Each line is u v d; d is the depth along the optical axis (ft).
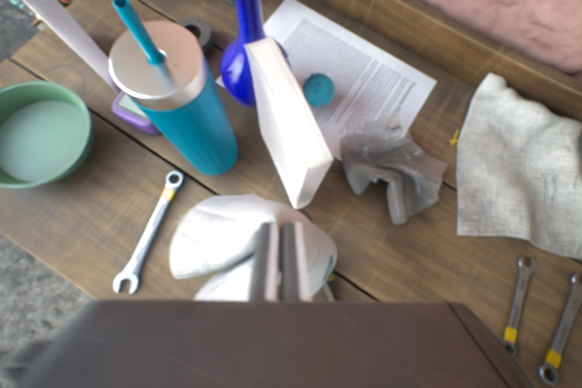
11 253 3.961
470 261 1.315
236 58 1.157
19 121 1.342
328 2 1.611
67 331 0.208
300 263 0.331
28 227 1.277
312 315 0.216
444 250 1.323
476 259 1.318
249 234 0.450
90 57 1.208
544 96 1.380
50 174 1.286
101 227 1.289
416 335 0.204
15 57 1.480
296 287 0.292
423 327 0.210
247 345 0.192
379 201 1.368
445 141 1.460
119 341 0.192
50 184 1.328
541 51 1.335
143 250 1.252
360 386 0.172
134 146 1.389
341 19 1.623
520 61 1.321
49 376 0.173
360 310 0.221
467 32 1.351
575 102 1.330
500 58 1.341
